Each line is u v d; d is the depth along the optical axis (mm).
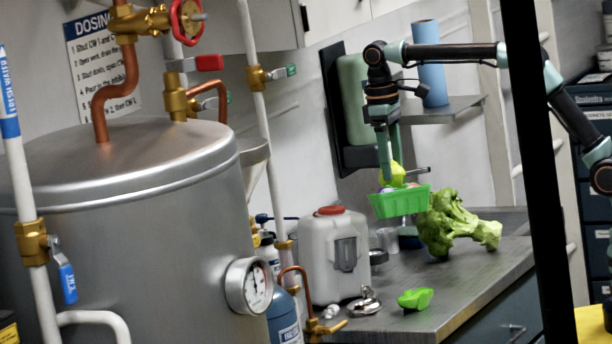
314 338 3201
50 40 3064
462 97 4119
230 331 2676
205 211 2630
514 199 4311
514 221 4130
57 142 2704
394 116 3381
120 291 2583
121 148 2622
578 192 5112
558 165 4657
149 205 2572
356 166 3909
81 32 3137
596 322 3354
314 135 3849
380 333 3247
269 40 3233
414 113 4021
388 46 3332
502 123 4270
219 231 2655
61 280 2517
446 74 4433
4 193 2597
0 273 2665
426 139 4324
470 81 4556
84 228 2562
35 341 2644
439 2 4410
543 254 673
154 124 2730
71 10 3118
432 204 3624
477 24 4233
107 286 2580
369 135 3885
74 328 2603
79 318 2574
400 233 3776
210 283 2642
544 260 673
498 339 3464
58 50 3083
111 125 2757
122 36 2568
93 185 2549
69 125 3104
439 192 3617
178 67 2746
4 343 2505
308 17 3211
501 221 4148
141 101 3294
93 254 2570
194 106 2964
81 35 3137
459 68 4500
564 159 4643
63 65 3094
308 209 3818
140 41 3296
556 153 4650
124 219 2564
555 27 5070
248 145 3158
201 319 2635
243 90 3604
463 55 3284
